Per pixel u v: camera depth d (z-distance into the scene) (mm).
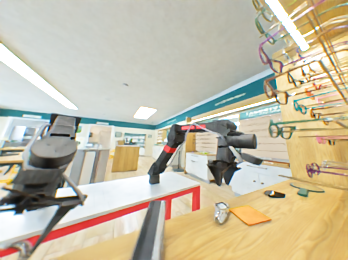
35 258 718
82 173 1398
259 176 1410
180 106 3704
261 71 1858
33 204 196
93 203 386
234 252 214
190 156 2759
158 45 1421
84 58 1680
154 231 162
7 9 1074
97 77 2168
